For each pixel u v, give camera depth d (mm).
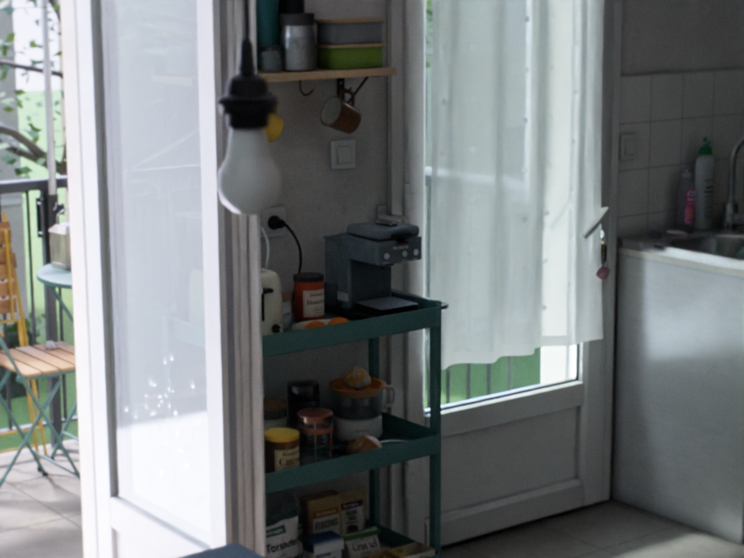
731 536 4914
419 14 4475
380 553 4330
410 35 4467
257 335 3491
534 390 5022
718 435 4906
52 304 5788
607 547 4870
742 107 5418
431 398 4302
